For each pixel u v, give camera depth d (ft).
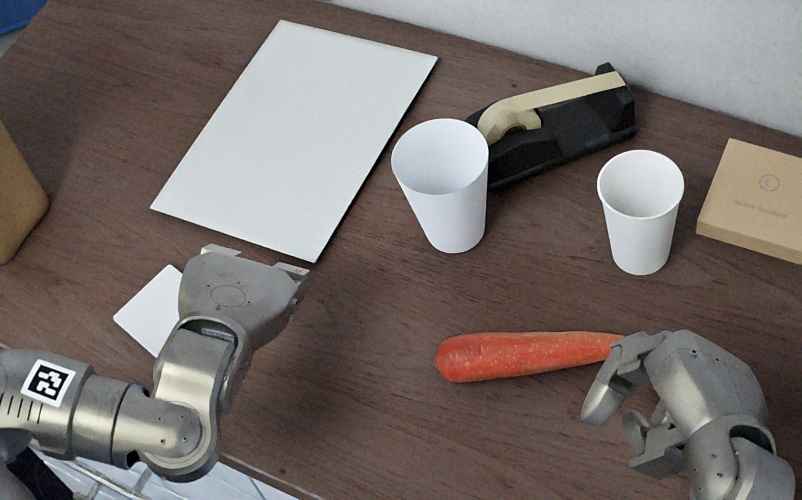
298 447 3.241
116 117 4.040
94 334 3.549
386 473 3.160
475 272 3.471
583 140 3.599
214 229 3.668
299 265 3.577
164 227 3.737
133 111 4.042
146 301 3.551
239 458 3.248
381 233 3.597
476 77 3.887
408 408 3.259
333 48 4.022
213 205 3.721
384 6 4.102
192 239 3.693
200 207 3.725
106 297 3.620
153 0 4.351
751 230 3.237
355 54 3.990
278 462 3.224
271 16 4.196
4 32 8.803
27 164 3.685
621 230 3.199
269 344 3.439
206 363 2.613
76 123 4.056
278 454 3.238
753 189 3.311
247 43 4.138
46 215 3.843
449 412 3.234
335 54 4.005
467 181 3.505
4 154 3.561
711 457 2.319
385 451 3.197
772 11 3.243
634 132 3.616
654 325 3.285
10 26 8.830
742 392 2.508
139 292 3.573
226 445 3.276
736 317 3.258
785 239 3.204
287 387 3.351
